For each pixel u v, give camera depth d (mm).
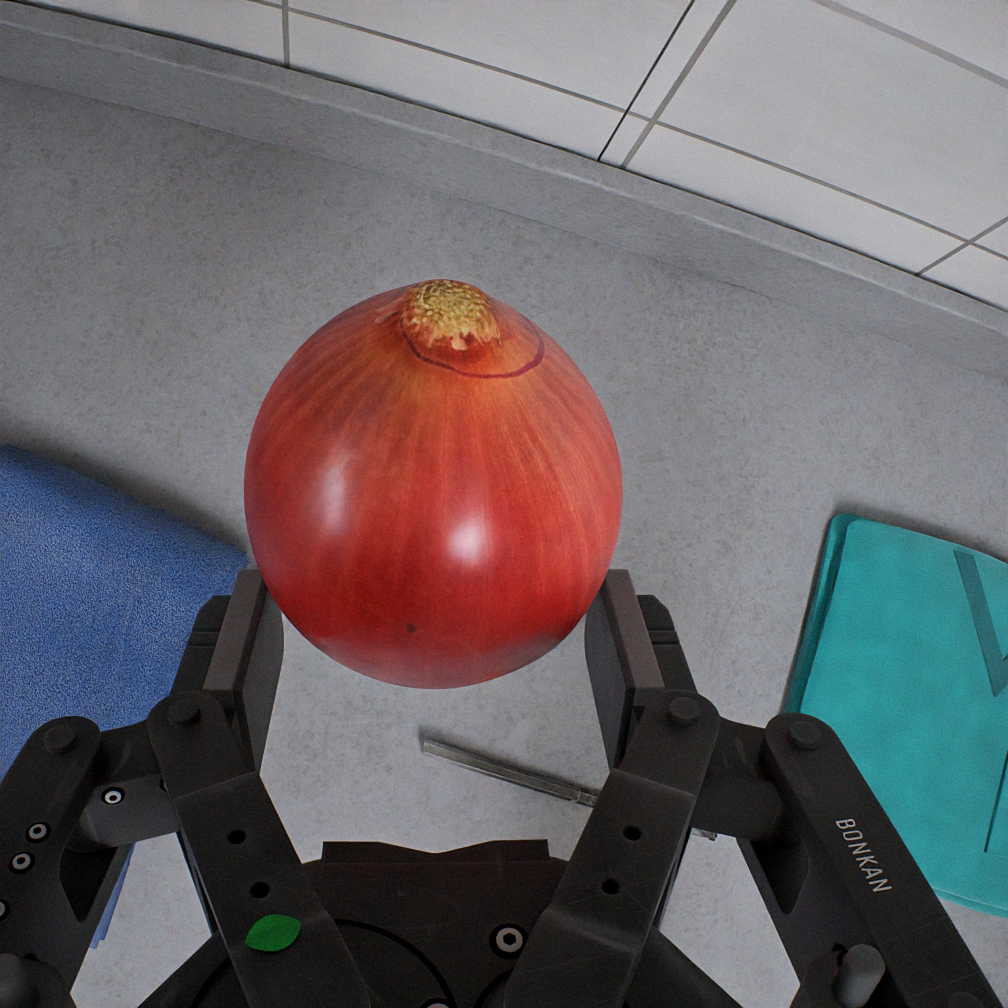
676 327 547
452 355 130
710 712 139
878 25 65
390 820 475
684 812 116
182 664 153
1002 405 585
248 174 513
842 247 522
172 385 487
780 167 462
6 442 466
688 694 143
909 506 559
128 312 489
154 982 440
